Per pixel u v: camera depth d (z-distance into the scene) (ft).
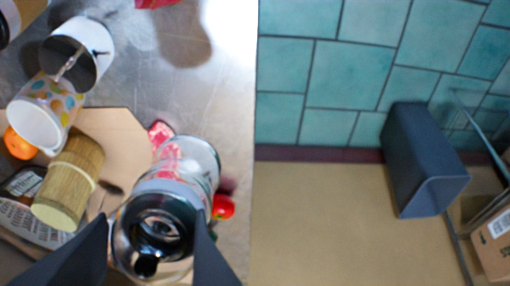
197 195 0.572
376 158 5.413
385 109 4.888
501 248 3.099
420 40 3.815
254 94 1.173
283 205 4.690
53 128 1.112
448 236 4.132
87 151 1.328
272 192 4.873
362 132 5.345
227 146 1.409
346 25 3.784
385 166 5.302
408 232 4.257
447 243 4.038
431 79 4.318
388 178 5.090
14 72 1.074
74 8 0.876
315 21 3.782
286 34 3.962
